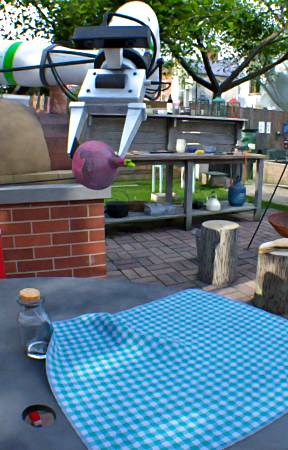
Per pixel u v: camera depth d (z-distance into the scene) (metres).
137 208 4.294
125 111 0.587
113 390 0.399
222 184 7.604
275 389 0.410
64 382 0.399
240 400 0.391
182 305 0.664
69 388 0.389
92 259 2.076
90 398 0.376
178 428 0.337
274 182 8.077
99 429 0.321
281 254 2.277
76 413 0.342
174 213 4.278
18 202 1.798
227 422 0.349
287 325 0.586
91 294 0.685
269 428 0.335
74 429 0.314
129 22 0.634
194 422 0.349
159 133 4.589
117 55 0.567
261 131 9.793
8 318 0.542
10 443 0.263
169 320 0.603
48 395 0.367
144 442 0.309
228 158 4.440
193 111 4.792
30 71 0.803
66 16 5.637
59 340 0.501
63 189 1.922
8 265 1.815
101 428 0.323
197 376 0.444
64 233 1.972
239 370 0.459
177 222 4.682
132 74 0.593
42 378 0.400
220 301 0.685
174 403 0.384
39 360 0.440
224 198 6.407
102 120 4.193
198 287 2.728
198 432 0.331
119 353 0.489
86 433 0.310
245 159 4.551
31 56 0.794
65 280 0.739
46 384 0.389
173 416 0.358
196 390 0.412
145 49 0.627
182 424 0.344
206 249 2.798
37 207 1.875
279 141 10.180
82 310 0.615
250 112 9.531
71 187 1.945
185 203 4.286
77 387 0.394
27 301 0.442
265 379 0.434
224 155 4.407
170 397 0.395
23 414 0.323
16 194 1.787
